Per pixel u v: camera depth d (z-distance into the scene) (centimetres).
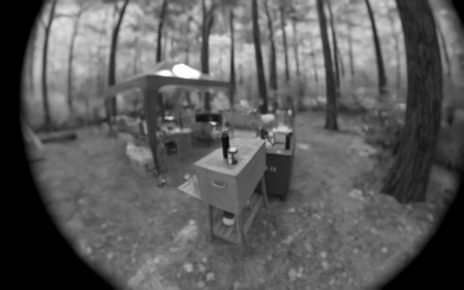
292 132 258.7
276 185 179.6
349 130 484.2
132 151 245.6
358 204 138.1
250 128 638.7
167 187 205.1
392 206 109.1
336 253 80.5
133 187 185.1
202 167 100.0
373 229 90.8
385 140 264.2
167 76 233.9
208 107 1093.1
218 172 94.0
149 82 198.9
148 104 199.6
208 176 98.7
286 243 106.8
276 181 179.2
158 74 225.8
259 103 739.4
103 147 333.0
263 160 154.1
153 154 204.8
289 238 112.9
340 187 185.9
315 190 192.1
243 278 70.3
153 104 208.8
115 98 703.6
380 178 175.4
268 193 200.5
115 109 703.1
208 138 403.1
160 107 981.8
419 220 66.5
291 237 113.9
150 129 201.6
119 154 305.8
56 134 284.6
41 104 343.1
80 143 324.9
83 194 123.0
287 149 183.6
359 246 78.3
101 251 57.0
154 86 208.9
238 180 91.4
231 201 92.7
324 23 482.8
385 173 183.3
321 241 100.2
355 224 108.1
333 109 509.6
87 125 607.6
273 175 180.2
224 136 110.7
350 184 186.3
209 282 64.1
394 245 59.1
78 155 240.2
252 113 616.7
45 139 239.4
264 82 915.6
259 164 139.2
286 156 171.0
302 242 104.5
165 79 230.2
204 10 1051.5
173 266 73.5
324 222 125.6
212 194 99.7
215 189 97.6
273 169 179.5
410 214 82.1
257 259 90.5
